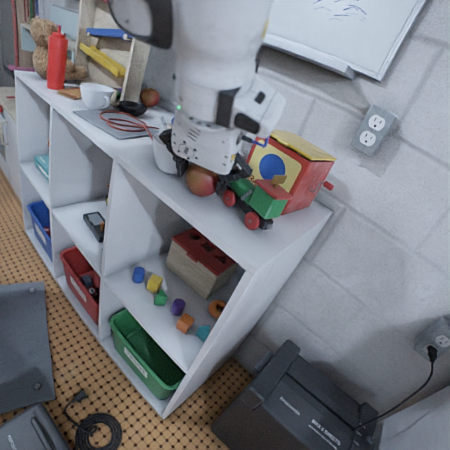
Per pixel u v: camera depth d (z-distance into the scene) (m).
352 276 0.705
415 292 0.610
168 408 0.754
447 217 0.527
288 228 0.528
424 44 0.464
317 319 0.809
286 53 0.630
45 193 0.928
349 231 0.679
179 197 0.482
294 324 0.868
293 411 0.600
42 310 0.951
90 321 0.994
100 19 0.837
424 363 0.632
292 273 0.821
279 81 0.677
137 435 0.749
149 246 0.826
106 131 0.607
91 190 0.973
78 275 1.133
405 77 0.503
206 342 0.525
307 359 0.873
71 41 1.117
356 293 0.710
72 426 0.703
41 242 1.160
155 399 0.849
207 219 0.455
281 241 0.480
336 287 0.743
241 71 0.252
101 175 0.969
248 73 0.261
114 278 0.750
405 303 0.632
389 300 0.656
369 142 0.547
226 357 0.960
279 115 0.298
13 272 1.035
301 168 0.504
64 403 0.744
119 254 0.734
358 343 0.742
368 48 0.516
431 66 0.469
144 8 0.209
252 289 0.463
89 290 1.068
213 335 0.504
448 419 0.504
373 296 0.681
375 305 0.684
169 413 0.803
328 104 0.621
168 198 0.472
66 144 0.785
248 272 0.408
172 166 0.519
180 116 0.340
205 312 0.768
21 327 0.865
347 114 0.601
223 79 0.252
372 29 0.499
